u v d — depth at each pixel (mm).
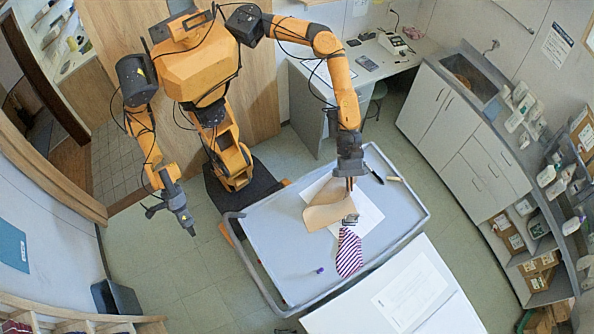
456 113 1459
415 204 987
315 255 892
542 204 972
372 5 1565
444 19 1627
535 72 1064
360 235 928
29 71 1055
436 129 1710
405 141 2159
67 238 1143
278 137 2168
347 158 847
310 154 2084
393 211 975
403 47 1622
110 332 862
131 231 1708
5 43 1090
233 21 718
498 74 1408
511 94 1356
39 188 990
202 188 1924
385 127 2235
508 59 1257
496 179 1319
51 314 400
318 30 722
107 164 2026
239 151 1239
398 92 2478
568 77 772
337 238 924
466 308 751
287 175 1988
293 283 838
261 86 1629
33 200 876
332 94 1417
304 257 888
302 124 1961
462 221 1761
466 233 1705
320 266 870
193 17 554
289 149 2108
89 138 2141
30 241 703
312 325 780
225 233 1550
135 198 1859
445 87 1446
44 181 976
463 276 1523
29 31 885
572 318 631
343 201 985
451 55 1547
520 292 1264
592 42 427
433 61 1475
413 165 2034
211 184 1757
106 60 853
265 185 1758
